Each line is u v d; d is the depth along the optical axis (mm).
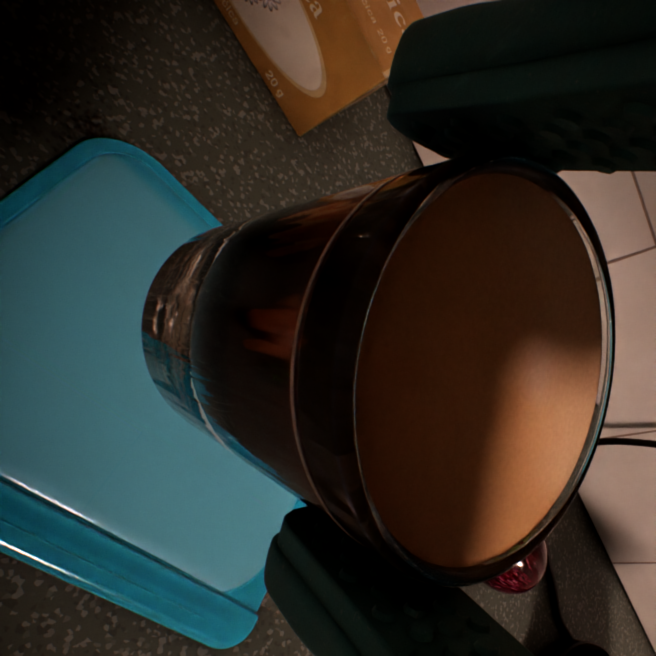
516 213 72
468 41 63
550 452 87
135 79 307
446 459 70
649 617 659
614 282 464
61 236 265
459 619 72
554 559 553
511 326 75
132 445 274
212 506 298
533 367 80
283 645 324
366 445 61
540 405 83
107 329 273
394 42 348
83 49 290
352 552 79
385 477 63
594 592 603
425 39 69
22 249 253
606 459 563
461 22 65
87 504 257
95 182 279
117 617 265
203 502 295
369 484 62
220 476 303
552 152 68
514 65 58
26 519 239
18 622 239
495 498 79
